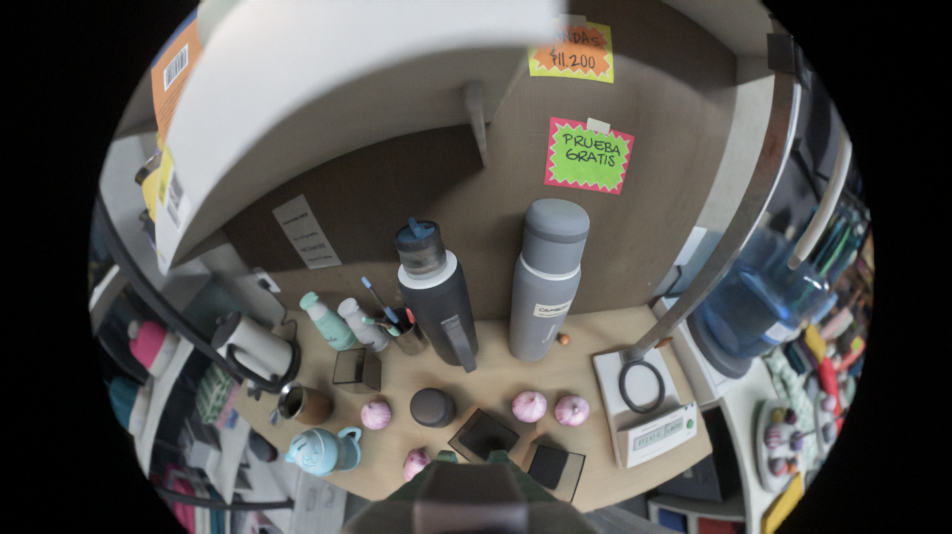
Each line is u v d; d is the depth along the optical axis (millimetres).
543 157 205
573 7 63
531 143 194
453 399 315
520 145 197
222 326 182
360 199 244
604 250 302
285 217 250
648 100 124
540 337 278
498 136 190
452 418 272
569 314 440
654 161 180
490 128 184
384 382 340
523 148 199
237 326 202
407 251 187
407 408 299
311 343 406
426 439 253
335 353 388
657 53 73
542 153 202
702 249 288
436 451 236
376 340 380
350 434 242
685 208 219
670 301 363
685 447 141
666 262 312
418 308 225
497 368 361
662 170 186
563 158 203
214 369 240
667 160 173
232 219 228
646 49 76
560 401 273
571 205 183
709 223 237
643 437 166
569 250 176
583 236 169
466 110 81
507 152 204
